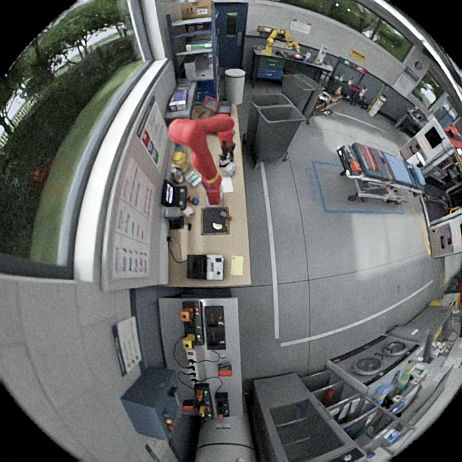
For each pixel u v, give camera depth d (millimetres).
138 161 729
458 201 2060
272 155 2066
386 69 1549
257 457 481
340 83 2494
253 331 1746
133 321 629
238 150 1319
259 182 2212
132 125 661
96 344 360
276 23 1409
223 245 1120
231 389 858
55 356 169
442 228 1764
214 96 1437
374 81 2137
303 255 1990
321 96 2246
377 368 963
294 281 1908
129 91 653
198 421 1112
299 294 1870
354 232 2098
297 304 1839
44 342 155
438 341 754
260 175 2240
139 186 749
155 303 946
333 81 2525
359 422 439
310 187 2235
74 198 444
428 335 929
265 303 1835
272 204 2139
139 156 734
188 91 1096
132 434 234
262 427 803
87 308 374
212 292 1697
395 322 1735
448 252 1518
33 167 1740
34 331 138
